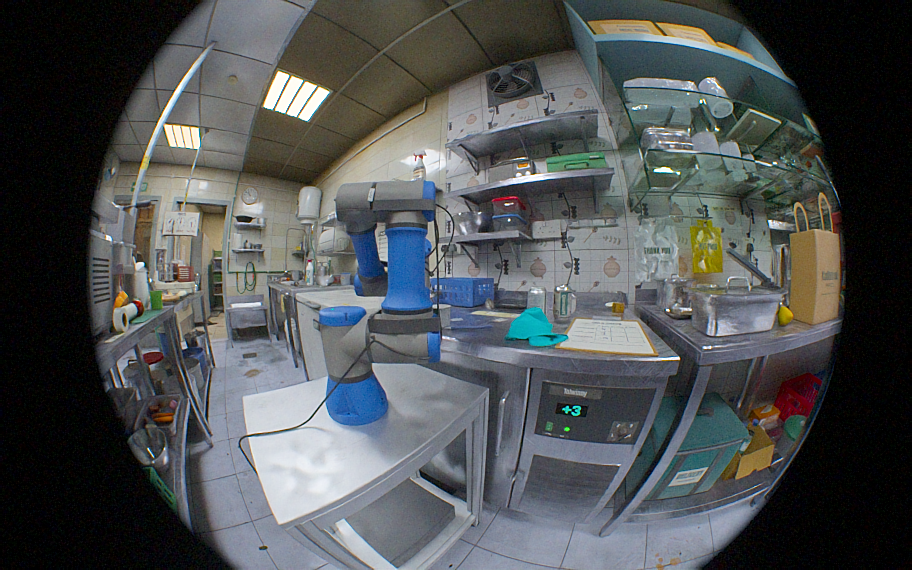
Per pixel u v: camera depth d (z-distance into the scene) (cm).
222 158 129.3
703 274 59.8
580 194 93.8
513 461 43.9
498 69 106.8
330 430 24.4
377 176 178.6
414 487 47.1
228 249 178.2
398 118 167.1
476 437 40.9
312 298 111.8
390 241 32.6
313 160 222.9
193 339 74.6
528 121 82.5
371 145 188.6
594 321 58.3
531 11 56.6
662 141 41.9
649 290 74.4
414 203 31.4
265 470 10.8
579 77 84.2
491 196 110.6
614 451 30.7
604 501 28.0
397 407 34.9
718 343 20.3
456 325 64.4
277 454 14.7
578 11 46.4
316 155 213.0
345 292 152.2
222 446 34.7
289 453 16.0
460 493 60.6
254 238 218.7
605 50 45.7
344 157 222.5
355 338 29.6
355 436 24.6
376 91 130.6
